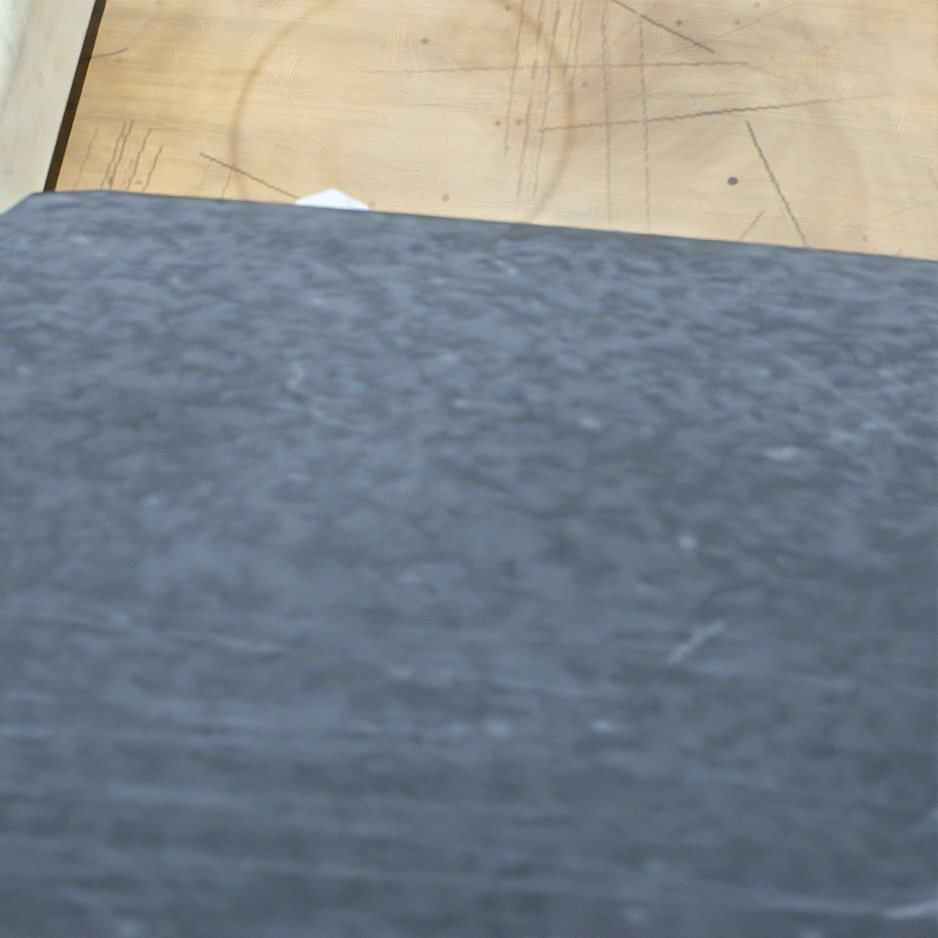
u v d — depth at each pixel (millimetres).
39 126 459
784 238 461
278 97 490
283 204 53
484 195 474
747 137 469
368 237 50
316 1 497
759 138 469
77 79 500
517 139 478
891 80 468
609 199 470
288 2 498
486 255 50
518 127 478
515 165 476
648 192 469
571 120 477
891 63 469
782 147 467
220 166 487
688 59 477
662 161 470
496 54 485
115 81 498
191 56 497
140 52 500
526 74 482
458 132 480
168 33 500
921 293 50
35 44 452
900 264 52
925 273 51
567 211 470
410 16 491
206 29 499
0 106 441
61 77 467
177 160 489
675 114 474
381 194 478
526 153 476
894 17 473
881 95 467
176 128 492
